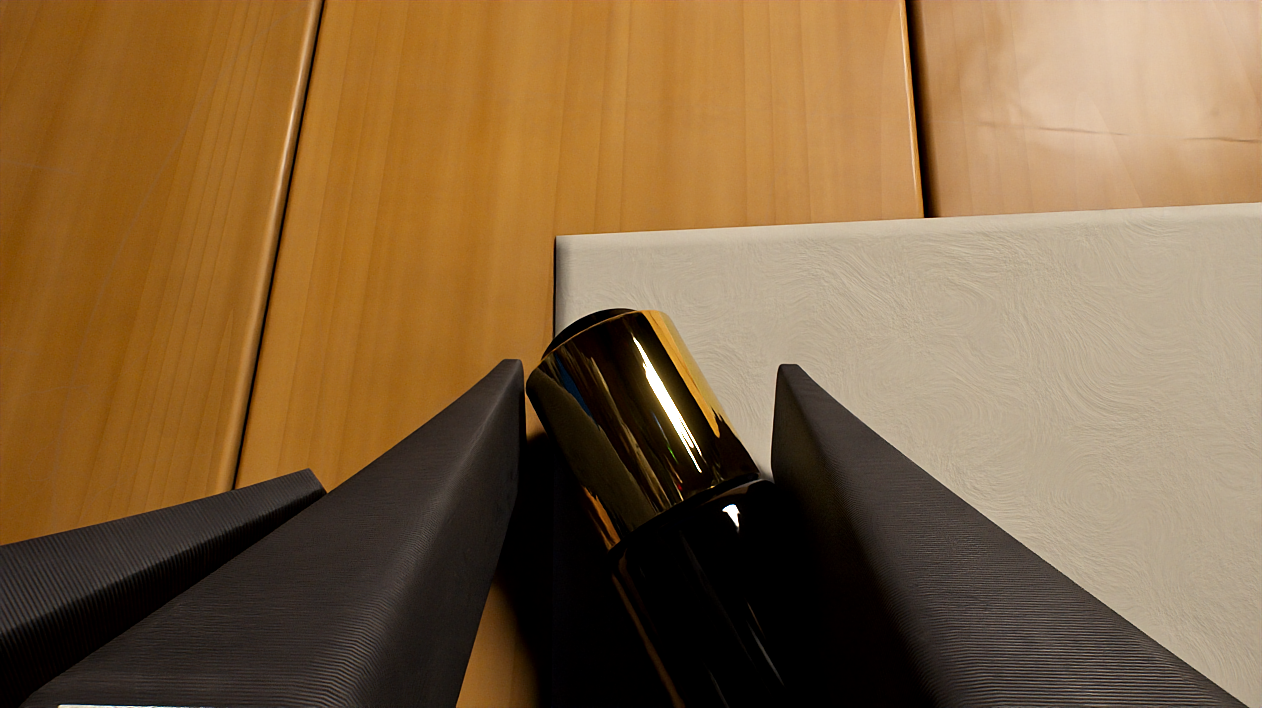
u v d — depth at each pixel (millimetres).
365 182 175
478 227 170
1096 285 157
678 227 167
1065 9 178
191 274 170
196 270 171
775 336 158
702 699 112
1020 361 153
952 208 164
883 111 173
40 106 186
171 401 162
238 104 183
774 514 121
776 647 110
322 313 166
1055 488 146
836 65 177
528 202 171
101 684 62
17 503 157
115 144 182
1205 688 64
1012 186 165
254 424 159
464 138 177
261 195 175
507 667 142
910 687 68
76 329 168
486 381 130
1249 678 134
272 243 173
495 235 169
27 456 160
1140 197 163
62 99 187
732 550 116
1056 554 142
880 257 162
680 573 115
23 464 159
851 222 164
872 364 155
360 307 166
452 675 93
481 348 161
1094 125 168
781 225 165
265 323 167
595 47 182
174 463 158
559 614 144
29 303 170
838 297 159
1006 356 154
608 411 126
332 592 74
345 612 71
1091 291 157
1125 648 68
